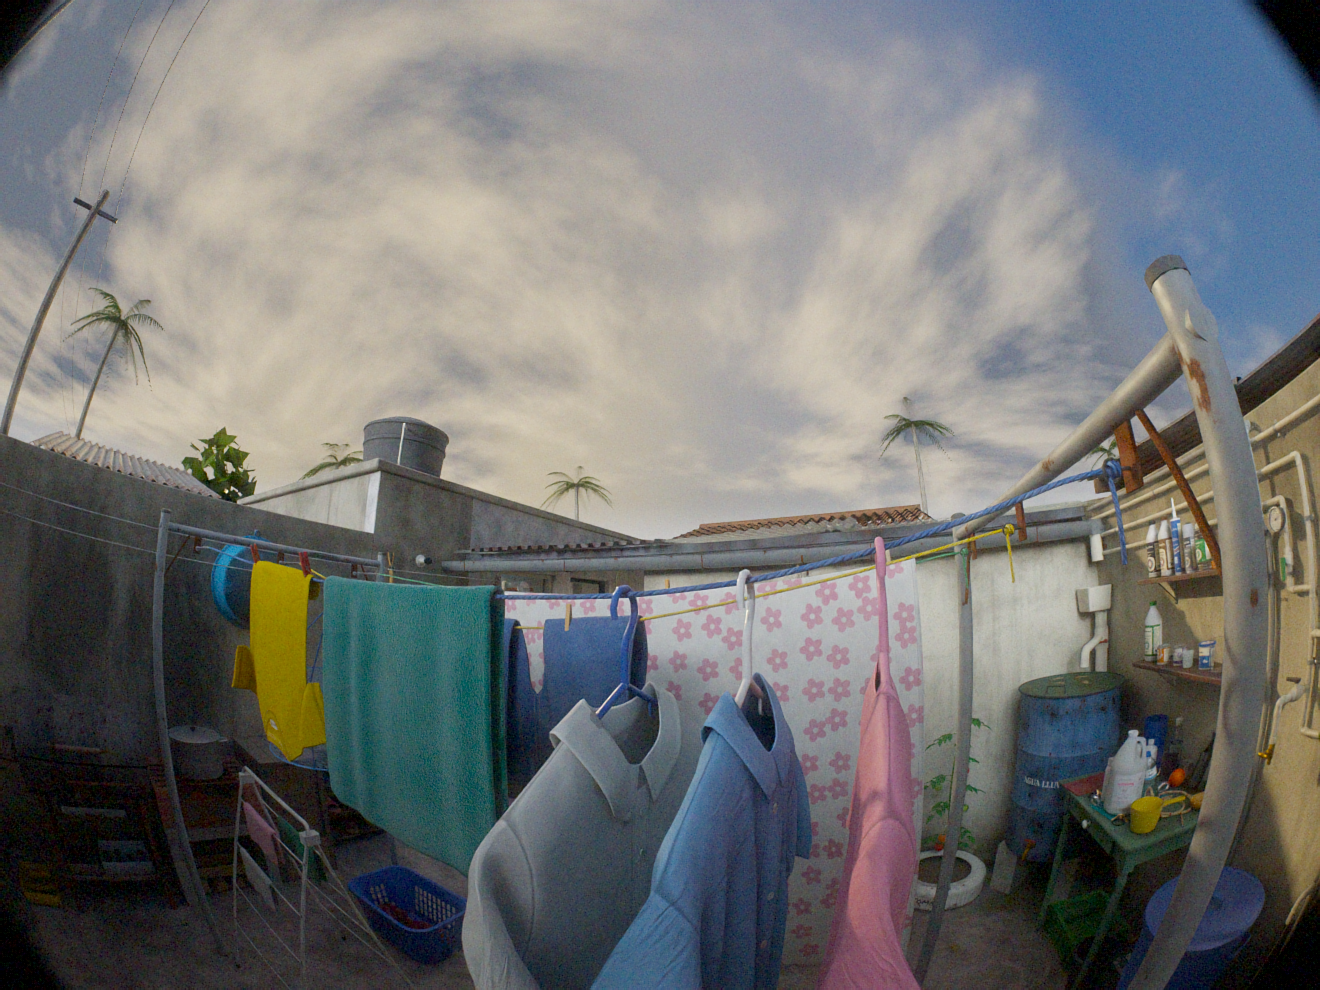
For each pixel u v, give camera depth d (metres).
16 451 0.769
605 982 0.186
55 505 1.023
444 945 1.312
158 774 1.142
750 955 0.289
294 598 0.787
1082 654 1.707
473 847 0.496
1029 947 0.938
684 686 1.232
